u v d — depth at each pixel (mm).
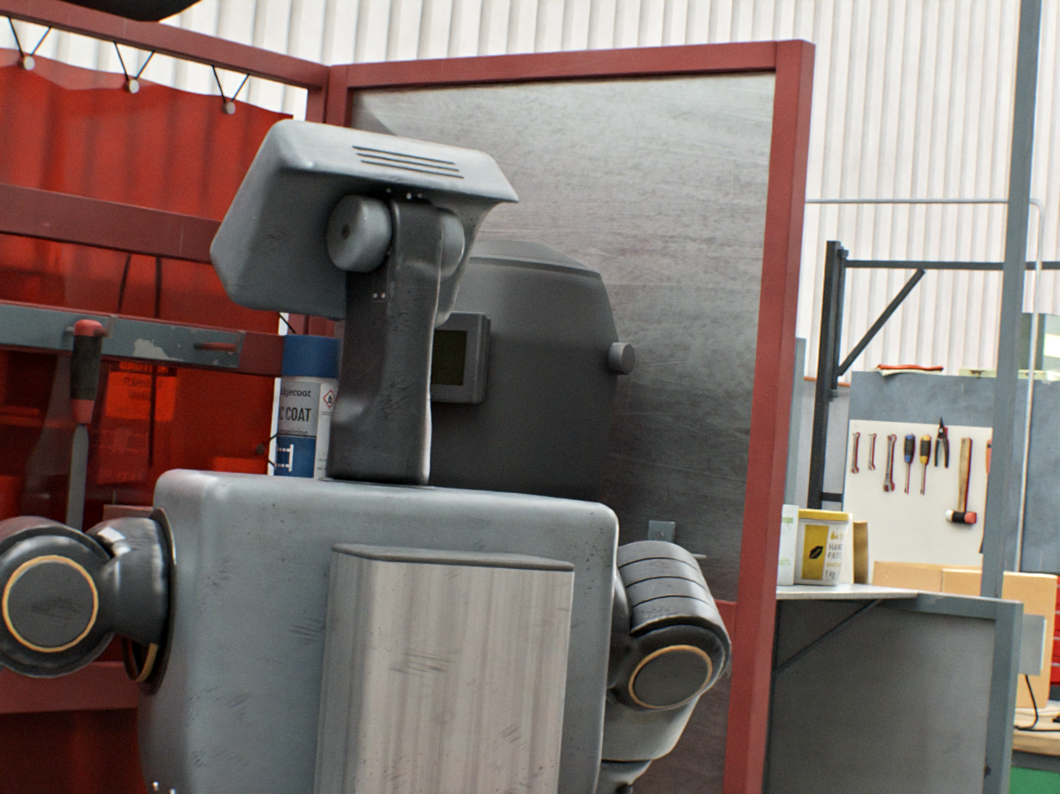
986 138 12122
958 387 8237
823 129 10806
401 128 2692
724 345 2403
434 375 2214
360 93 2735
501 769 1422
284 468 2568
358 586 1414
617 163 2501
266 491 1476
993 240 12235
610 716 1695
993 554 5335
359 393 1593
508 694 1423
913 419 8339
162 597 1514
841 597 3254
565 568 1436
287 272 1617
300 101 8037
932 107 11697
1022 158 5352
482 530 1528
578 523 1555
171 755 1495
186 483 1520
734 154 2410
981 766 3361
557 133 2553
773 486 2348
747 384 2383
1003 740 3331
